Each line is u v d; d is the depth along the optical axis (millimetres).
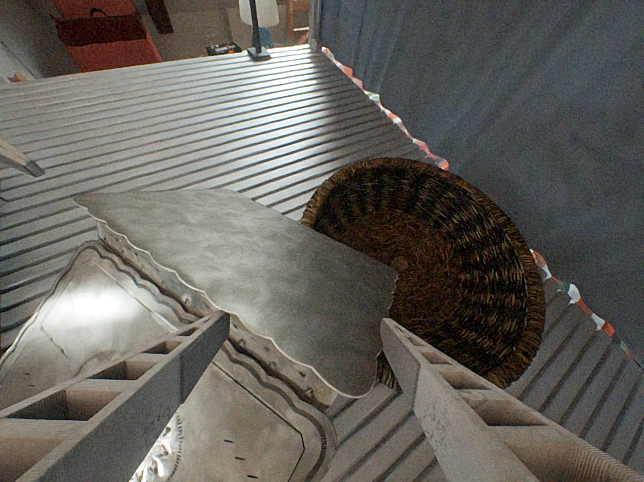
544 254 460
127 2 1064
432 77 486
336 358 80
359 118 601
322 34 738
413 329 354
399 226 443
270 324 84
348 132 567
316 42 722
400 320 357
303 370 87
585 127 330
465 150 494
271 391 93
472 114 463
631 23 264
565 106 342
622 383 362
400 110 612
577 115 330
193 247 112
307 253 148
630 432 328
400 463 278
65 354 117
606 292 393
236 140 506
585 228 380
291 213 428
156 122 492
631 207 323
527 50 355
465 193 410
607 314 401
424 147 911
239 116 538
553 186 403
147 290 117
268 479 85
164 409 54
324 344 84
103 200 124
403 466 275
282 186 456
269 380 94
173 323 109
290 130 540
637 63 268
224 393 96
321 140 538
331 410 292
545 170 394
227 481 88
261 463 87
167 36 1450
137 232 108
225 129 511
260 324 83
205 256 109
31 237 341
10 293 302
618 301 378
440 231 453
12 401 116
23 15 915
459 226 438
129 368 55
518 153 419
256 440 89
